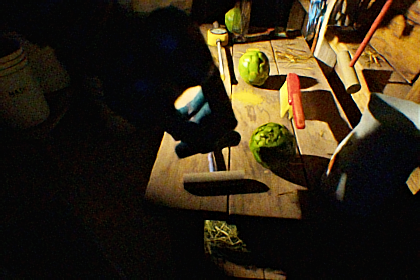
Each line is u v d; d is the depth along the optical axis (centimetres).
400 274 57.5
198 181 47.1
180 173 51.7
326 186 47.4
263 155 47.0
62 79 156.6
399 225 44.9
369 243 69.5
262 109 69.5
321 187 49.3
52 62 146.6
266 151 46.1
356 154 39.8
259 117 66.7
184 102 70.5
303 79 83.3
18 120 124.8
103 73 25.5
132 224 125.7
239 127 63.3
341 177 43.1
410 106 39.5
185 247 64.4
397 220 45.5
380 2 73.0
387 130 34.3
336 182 44.5
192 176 47.3
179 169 52.4
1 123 124.4
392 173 37.7
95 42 22.1
